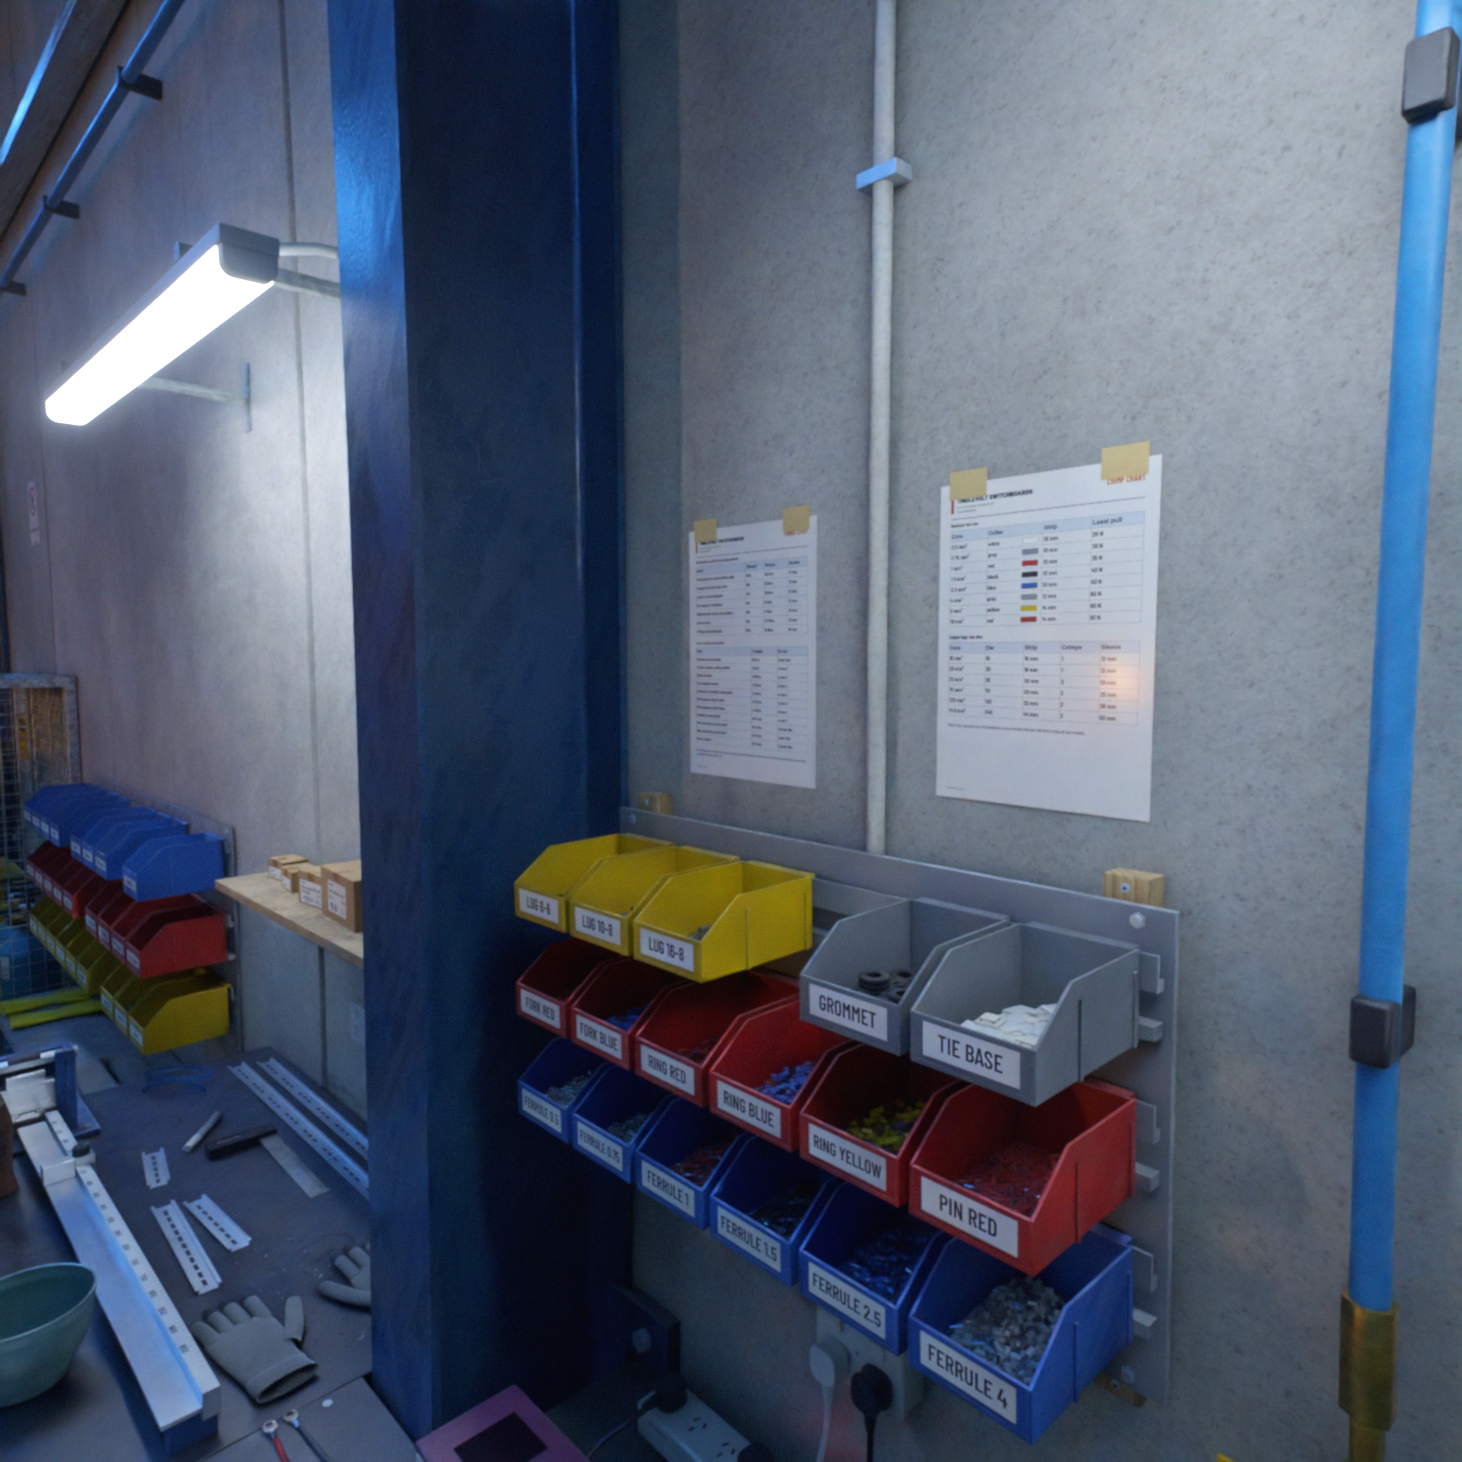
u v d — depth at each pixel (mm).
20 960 3881
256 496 2338
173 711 2947
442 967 1264
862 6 998
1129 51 810
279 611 2275
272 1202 1755
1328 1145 747
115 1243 1549
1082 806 871
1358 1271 692
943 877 936
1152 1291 812
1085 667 861
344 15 1162
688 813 1262
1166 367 800
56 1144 1873
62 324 3680
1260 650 760
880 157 964
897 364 989
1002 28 890
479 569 1267
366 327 1173
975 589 937
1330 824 733
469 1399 1329
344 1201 1755
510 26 1257
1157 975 781
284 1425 1259
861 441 1027
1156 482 809
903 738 1009
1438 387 673
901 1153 781
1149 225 804
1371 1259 685
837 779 1076
